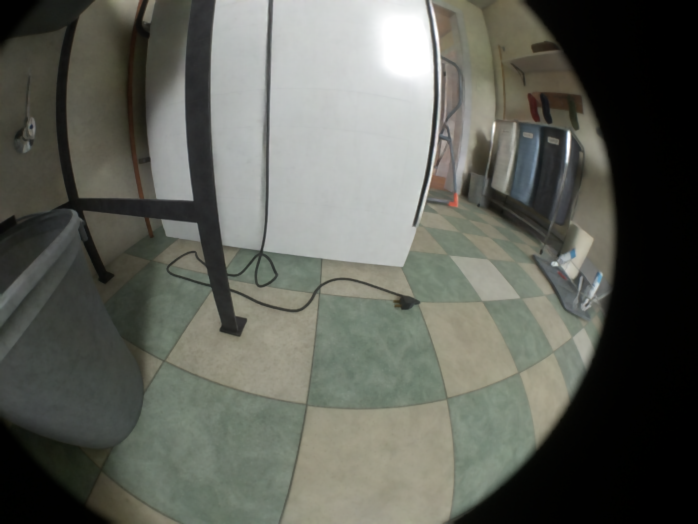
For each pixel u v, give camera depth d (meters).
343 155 0.356
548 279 0.284
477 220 0.832
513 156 0.678
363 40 0.236
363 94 0.292
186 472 0.095
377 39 0.227
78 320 0.100
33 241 0.138
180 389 0.203
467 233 0.666
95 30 0.165
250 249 0.548
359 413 0.179
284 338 0.301
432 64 0.218
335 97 0.308
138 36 0.310
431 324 0.296
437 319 0.304
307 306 0.363
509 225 0.806
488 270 0.419
